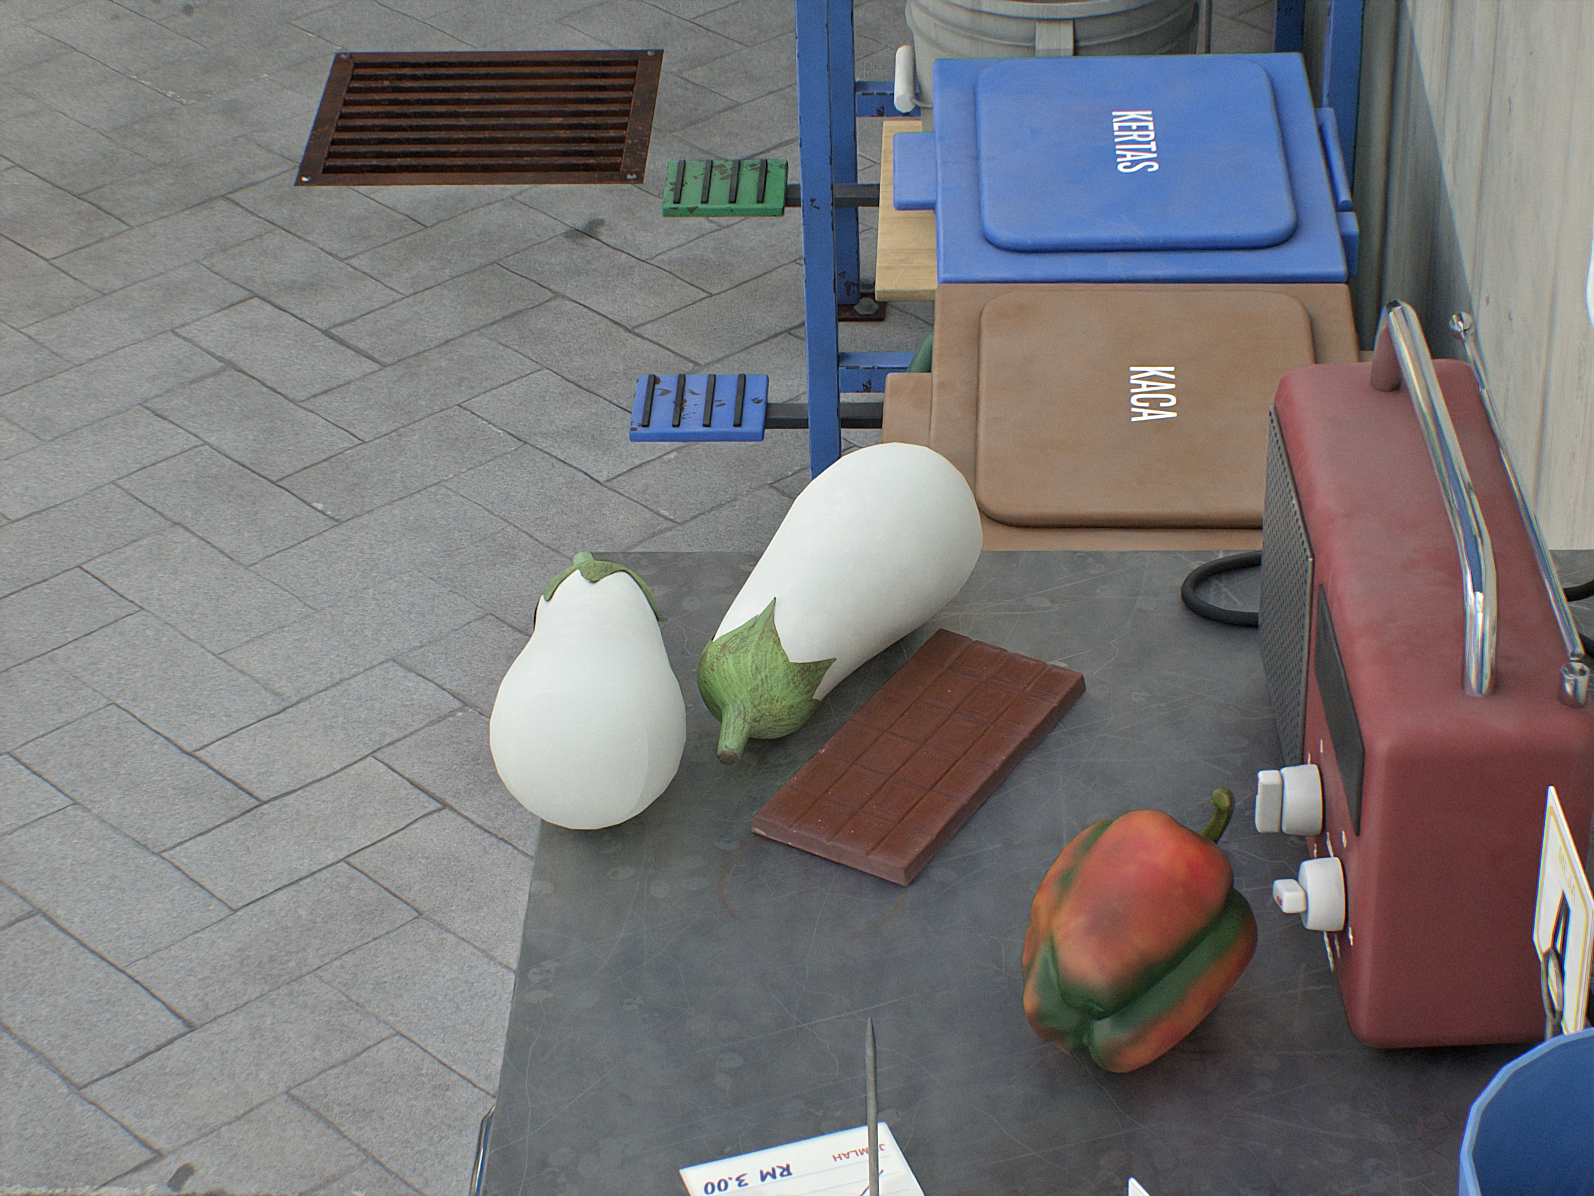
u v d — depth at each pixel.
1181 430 2.212
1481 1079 1.331
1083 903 1.320
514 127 3.846
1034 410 2.235
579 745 1.410
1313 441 1.406
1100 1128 1.316
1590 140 1.922
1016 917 1.413
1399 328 1.378
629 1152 1.313
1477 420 1.413
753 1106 1.330
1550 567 1.293
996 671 1.530
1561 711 1.259
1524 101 2.158
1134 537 2.141
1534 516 1.319
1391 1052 1.344
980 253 2.419
